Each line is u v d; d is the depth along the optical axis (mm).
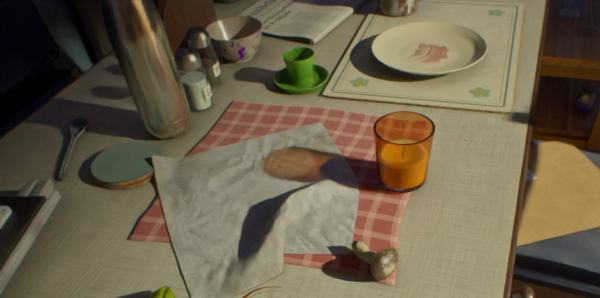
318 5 1022
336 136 723
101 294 549
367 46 897
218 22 890
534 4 988
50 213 640
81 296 548
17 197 609
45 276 571
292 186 652
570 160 1101
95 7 1680
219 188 657
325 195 625
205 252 581
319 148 704
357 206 620
